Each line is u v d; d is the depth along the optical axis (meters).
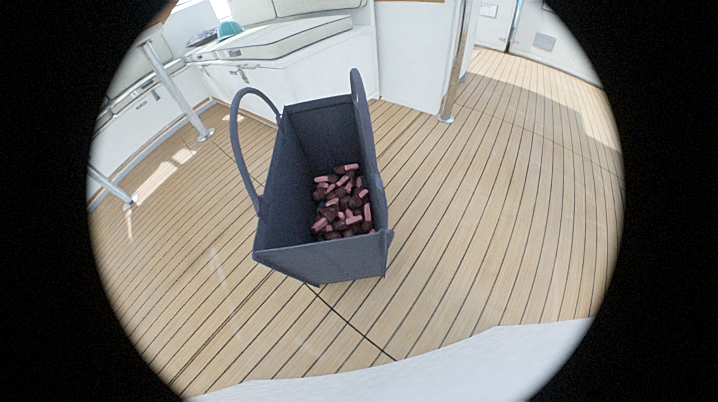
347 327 0.452
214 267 0.587
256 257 0.251
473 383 0.156
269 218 0.317
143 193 0.900
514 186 0.629
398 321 0.447
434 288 0.481
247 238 0.642
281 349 0.430
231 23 0.898
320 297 0.509
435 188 0.669
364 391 0.228
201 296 0.528
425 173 0.714
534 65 1.315
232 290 0.535
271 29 0.683
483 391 0.131
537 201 0.578
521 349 0.185
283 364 0.407
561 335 0.158
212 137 1.107
